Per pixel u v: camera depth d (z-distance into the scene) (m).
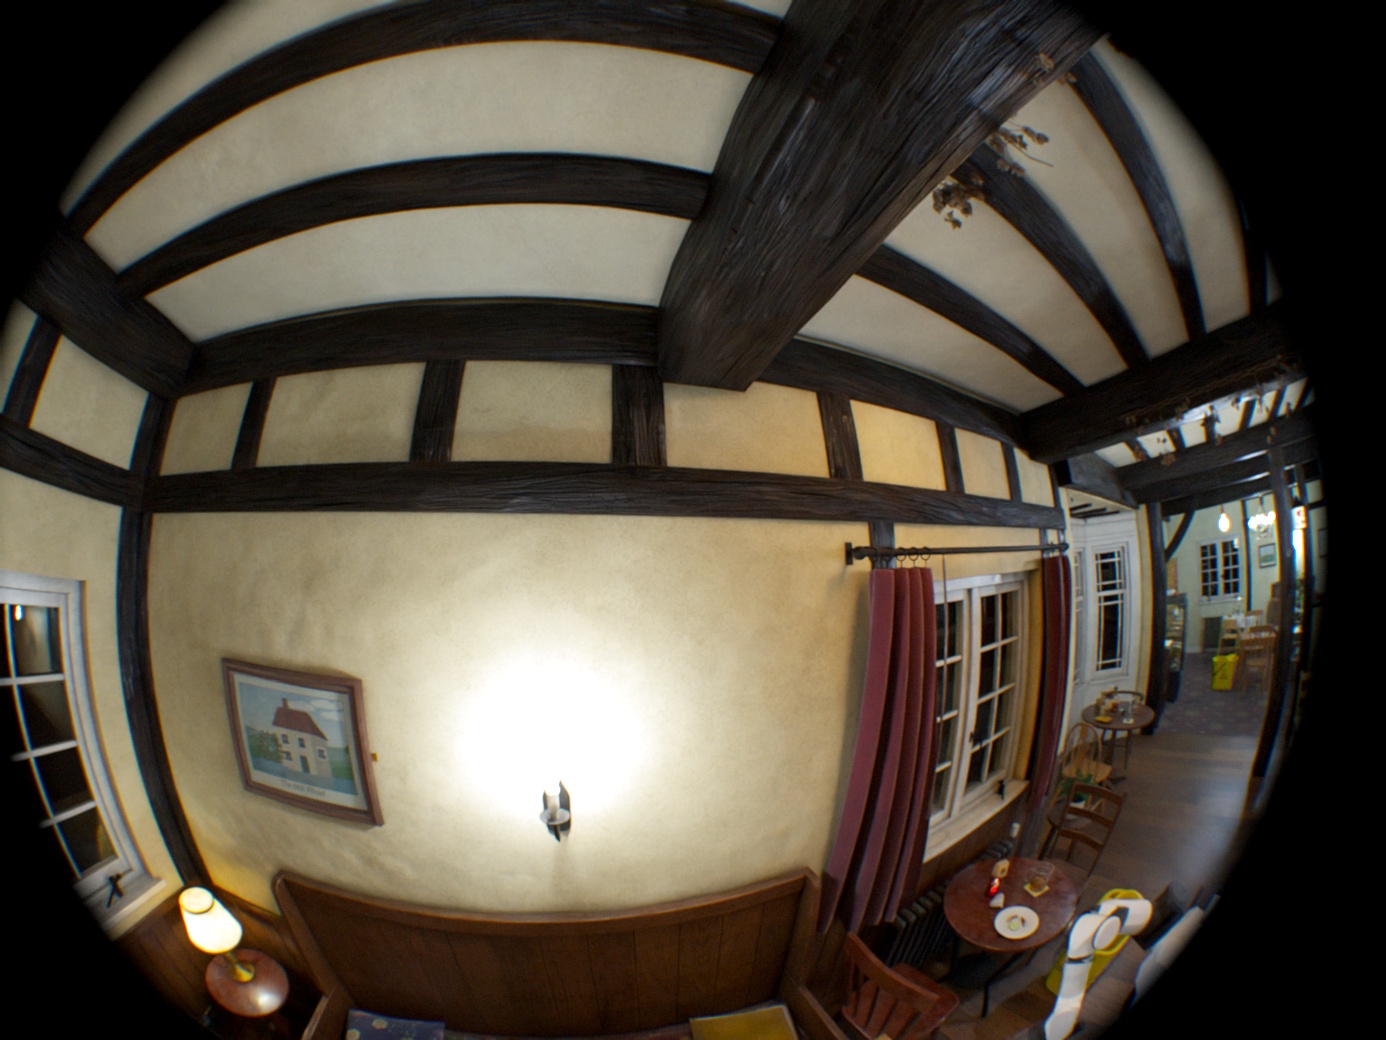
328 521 0.810
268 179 0.349
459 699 0.829
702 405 1.069
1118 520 2.325
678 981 0.743
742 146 0.434
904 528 1.174
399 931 0.608
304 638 0.752
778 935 0.834
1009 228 0.528
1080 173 0.255
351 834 0.684
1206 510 2.176
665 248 0.835
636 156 0.562
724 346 0.866
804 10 0.182
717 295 0.688
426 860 0.724
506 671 0.864
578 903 0.789
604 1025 0.649
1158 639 1.754
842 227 0.477
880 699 0.938
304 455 0.811
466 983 0.606
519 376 0.971
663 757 0.909
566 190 0.611
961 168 0.413
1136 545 2.153
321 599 0.780
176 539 0.656
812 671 1.028
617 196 0.639
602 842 0.839
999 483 1.366
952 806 1.180
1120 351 0.707
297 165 0.359
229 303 0.633
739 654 0.990
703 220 0.662
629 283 0.967
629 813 0.867
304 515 0.795
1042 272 0.612
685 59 0.340
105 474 0.412
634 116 0.465
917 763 0.930
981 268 0.701
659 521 0.995
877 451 1.192
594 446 0.987
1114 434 0.957
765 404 1.116
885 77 0.200
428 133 0.423
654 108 0.448
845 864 0.880
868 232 0.475
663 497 0.986
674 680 0.945
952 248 0.671
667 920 0.778
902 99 0.223
